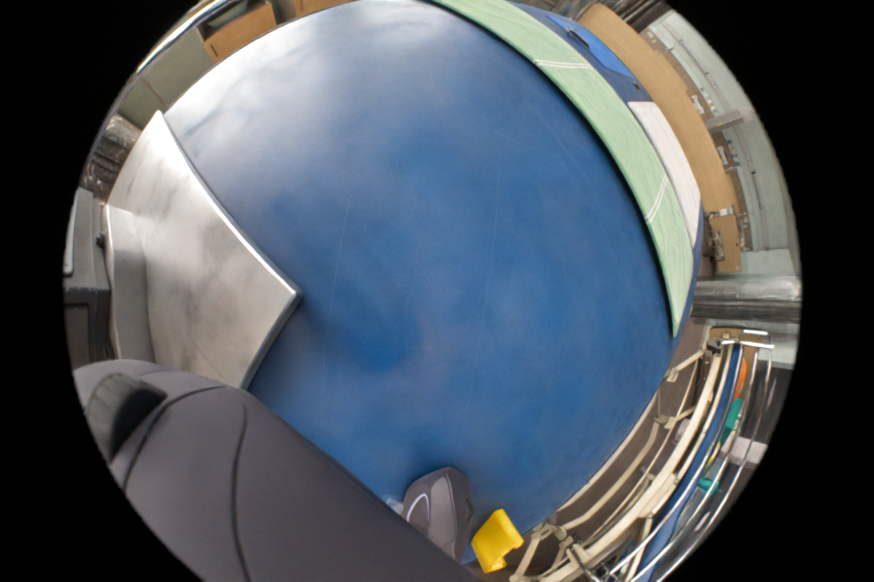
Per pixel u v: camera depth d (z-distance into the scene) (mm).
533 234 166
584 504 1228
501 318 159
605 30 239
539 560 1205
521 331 163
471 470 158
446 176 152
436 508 109
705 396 478
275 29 111
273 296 113
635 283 207
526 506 177
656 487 379
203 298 100
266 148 126
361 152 141
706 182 330
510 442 164
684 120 269
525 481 172
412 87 147
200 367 98
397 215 146
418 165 148
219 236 103
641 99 273
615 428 209
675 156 281
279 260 131
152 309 84
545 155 173
